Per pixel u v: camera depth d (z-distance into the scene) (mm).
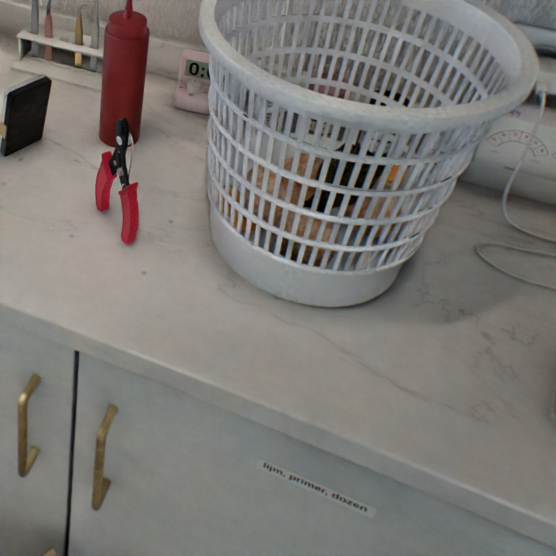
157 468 831
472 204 948
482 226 916
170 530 881
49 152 976
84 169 952
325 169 668
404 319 790
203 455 789
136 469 848
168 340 746
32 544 1023
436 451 675
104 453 797
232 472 784
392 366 742
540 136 942
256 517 806
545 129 940
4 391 870
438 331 781
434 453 673
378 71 871
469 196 960
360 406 703
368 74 1038
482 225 918
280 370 727
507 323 798
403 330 779
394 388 722
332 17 864
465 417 704
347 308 796
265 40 864
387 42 855
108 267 819
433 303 811
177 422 778
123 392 787
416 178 852
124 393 788
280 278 781
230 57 663
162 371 729
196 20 1093
